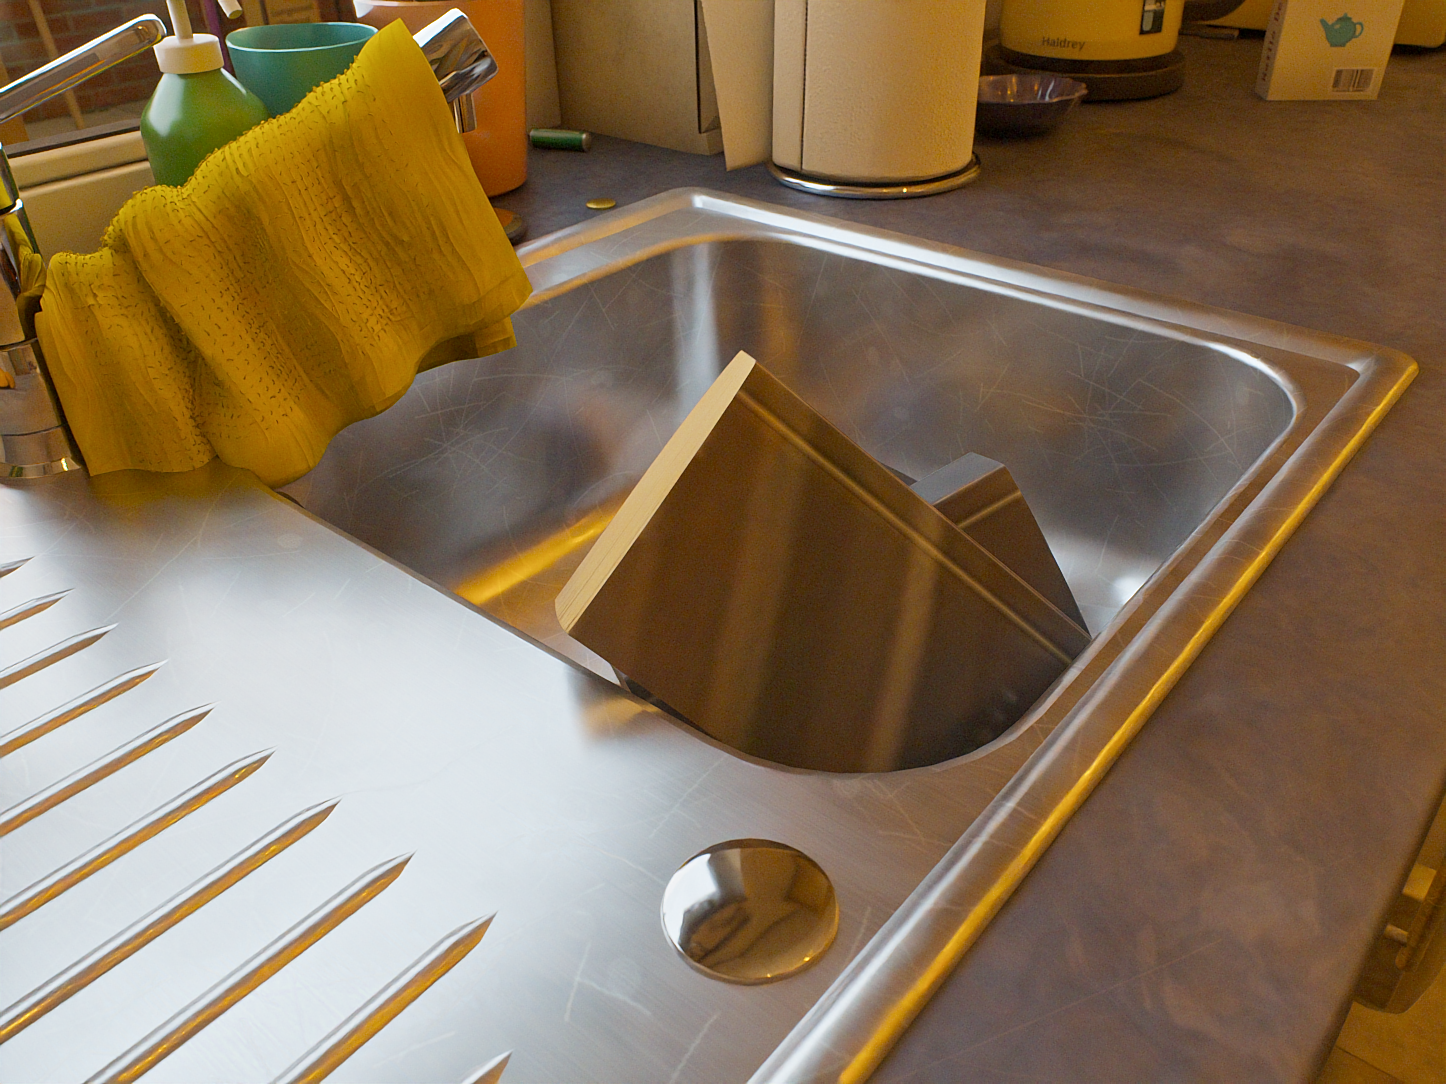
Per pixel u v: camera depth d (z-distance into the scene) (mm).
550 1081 275
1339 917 305
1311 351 597
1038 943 300
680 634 386
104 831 342
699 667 389
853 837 335
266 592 441
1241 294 659
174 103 632
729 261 778
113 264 490
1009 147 918
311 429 540
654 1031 285
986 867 317
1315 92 1021
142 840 339
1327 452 501
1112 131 952
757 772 358
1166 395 644
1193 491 653
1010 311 684
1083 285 667
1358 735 362
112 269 490
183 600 438
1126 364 651
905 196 812
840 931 308
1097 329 654
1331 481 486
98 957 303
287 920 315
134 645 416
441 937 309
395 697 390
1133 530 688
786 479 394
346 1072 277
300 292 504
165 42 629
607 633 379
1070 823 334
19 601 439
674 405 808
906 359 746
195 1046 284
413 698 389
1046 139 935
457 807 348
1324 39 997
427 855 333
